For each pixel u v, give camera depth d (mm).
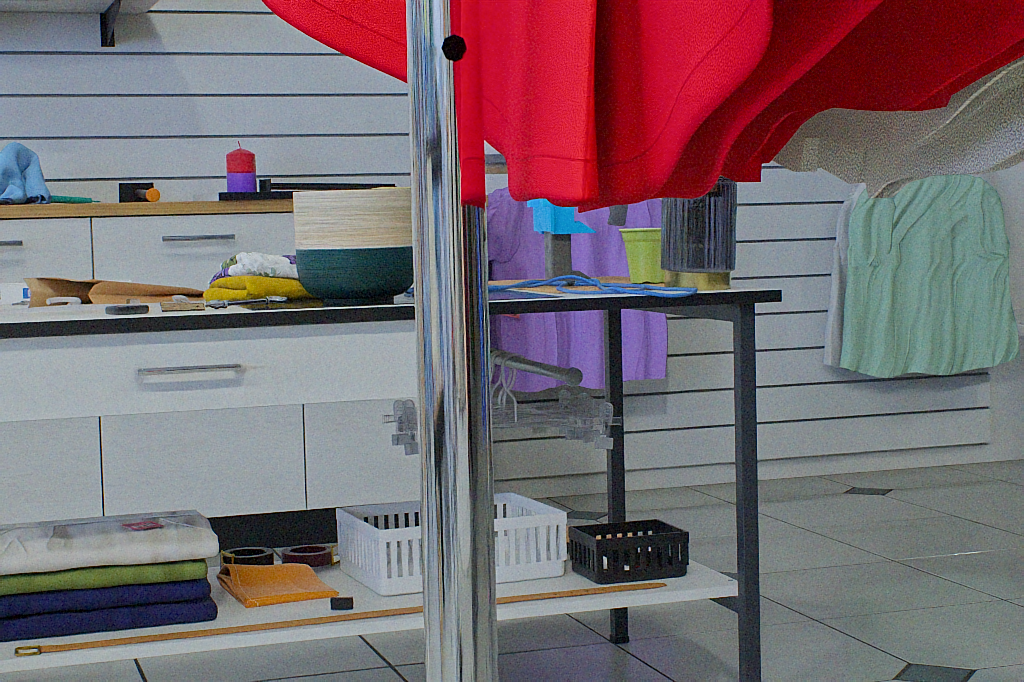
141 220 3773
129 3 3922
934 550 3759
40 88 4084
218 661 2976
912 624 3111
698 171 567
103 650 2271
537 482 4559
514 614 2449
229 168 4048
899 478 4740
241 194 3818
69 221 3725
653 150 553
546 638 3074
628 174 593
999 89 506
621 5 593
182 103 4190
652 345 4356
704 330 4664
